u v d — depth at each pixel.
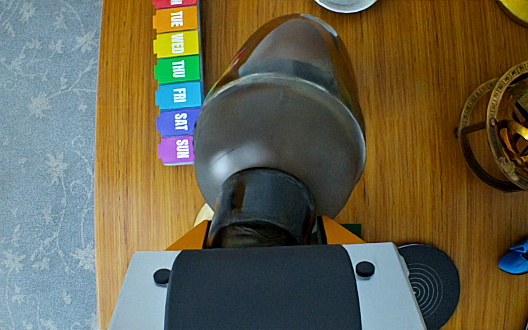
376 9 0.464
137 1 0.478
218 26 0.473
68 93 1.242
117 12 0.479
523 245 0.412
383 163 0.462
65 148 1.240
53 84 1.245
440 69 0.460
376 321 0.124
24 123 1.249
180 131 0.447
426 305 0.451
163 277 0.141
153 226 0.474
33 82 1.249
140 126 0.476
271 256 0.117
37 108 1.247
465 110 0.440
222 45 0.472
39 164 1.244
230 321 0.102
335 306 0.103
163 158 0.448
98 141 0.478
